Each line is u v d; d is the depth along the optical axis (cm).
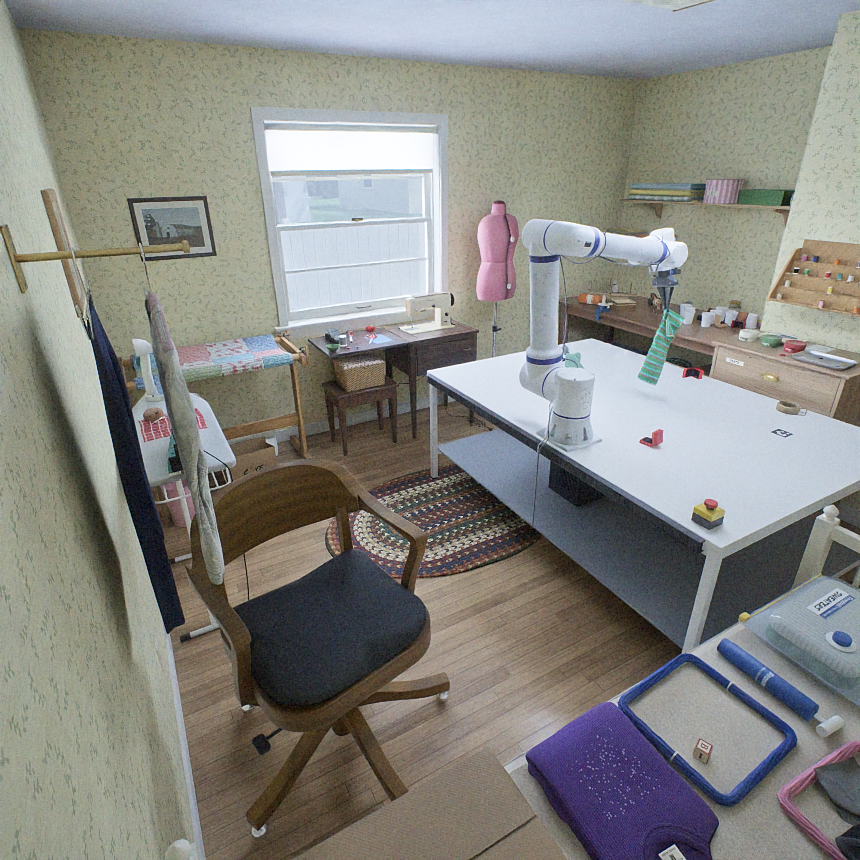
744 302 402.7
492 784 104.6
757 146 371.2
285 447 391.1
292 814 167.5
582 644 225.7
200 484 111.9
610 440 233.5
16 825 44.1
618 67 382.9
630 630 232.1
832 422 246.6
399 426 420.5
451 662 218.4
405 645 159.1
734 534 172.8
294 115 324.7
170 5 226.3
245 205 331.2
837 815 114.2
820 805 116.0
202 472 111.5
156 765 121.1
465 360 390.5
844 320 280.8
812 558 180.5
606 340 512.9
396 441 395.4
